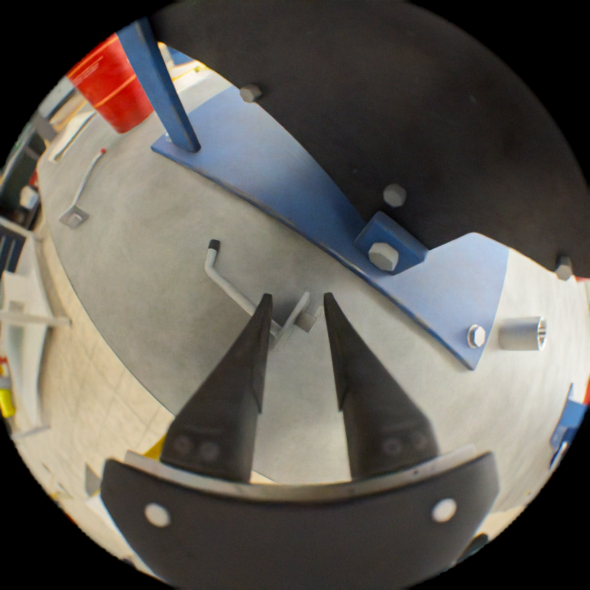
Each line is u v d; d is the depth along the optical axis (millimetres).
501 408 119
